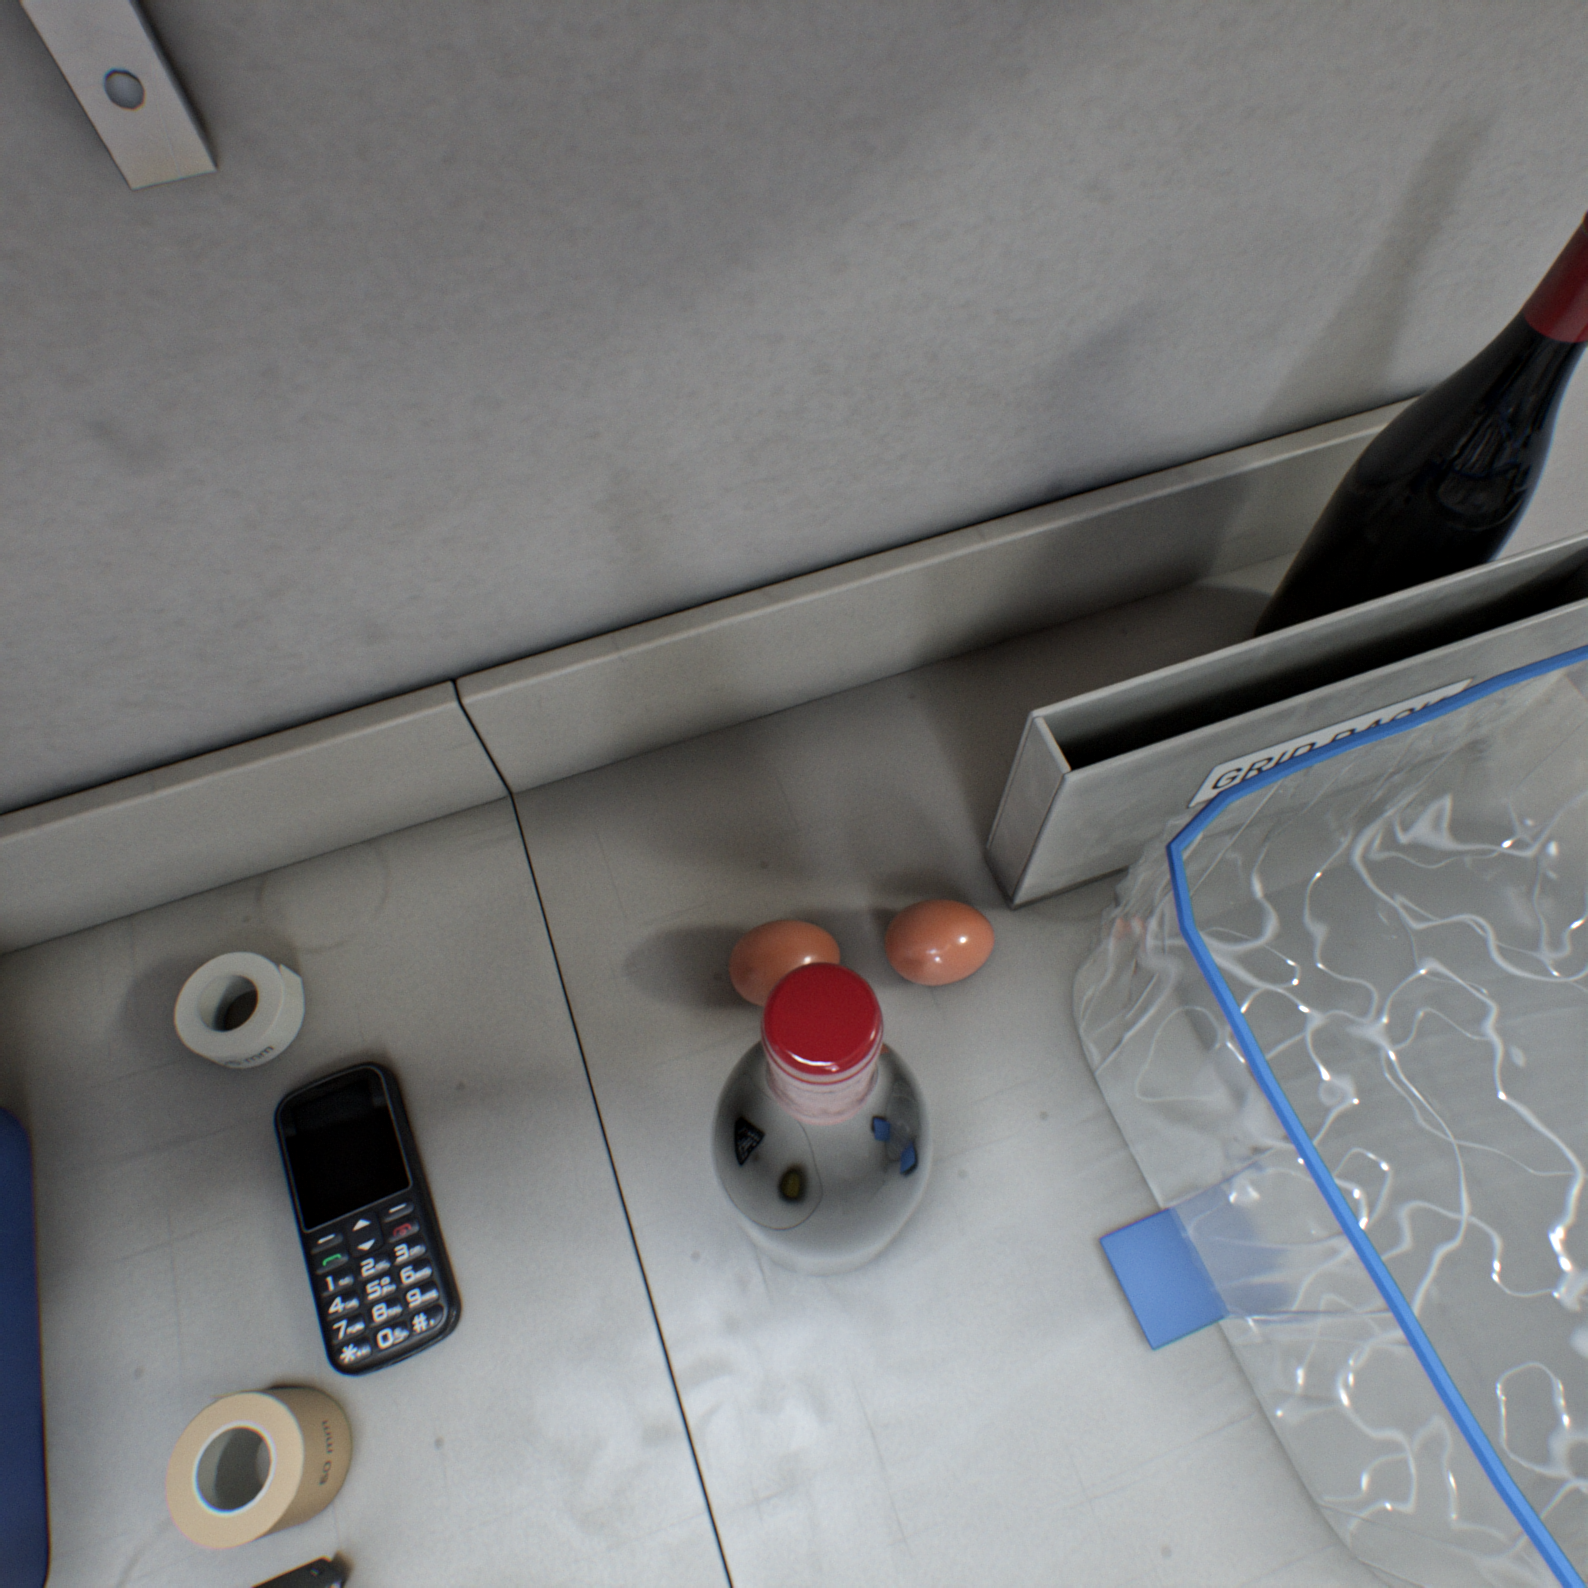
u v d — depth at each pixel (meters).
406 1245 0.490
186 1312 0.490
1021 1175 0.510
